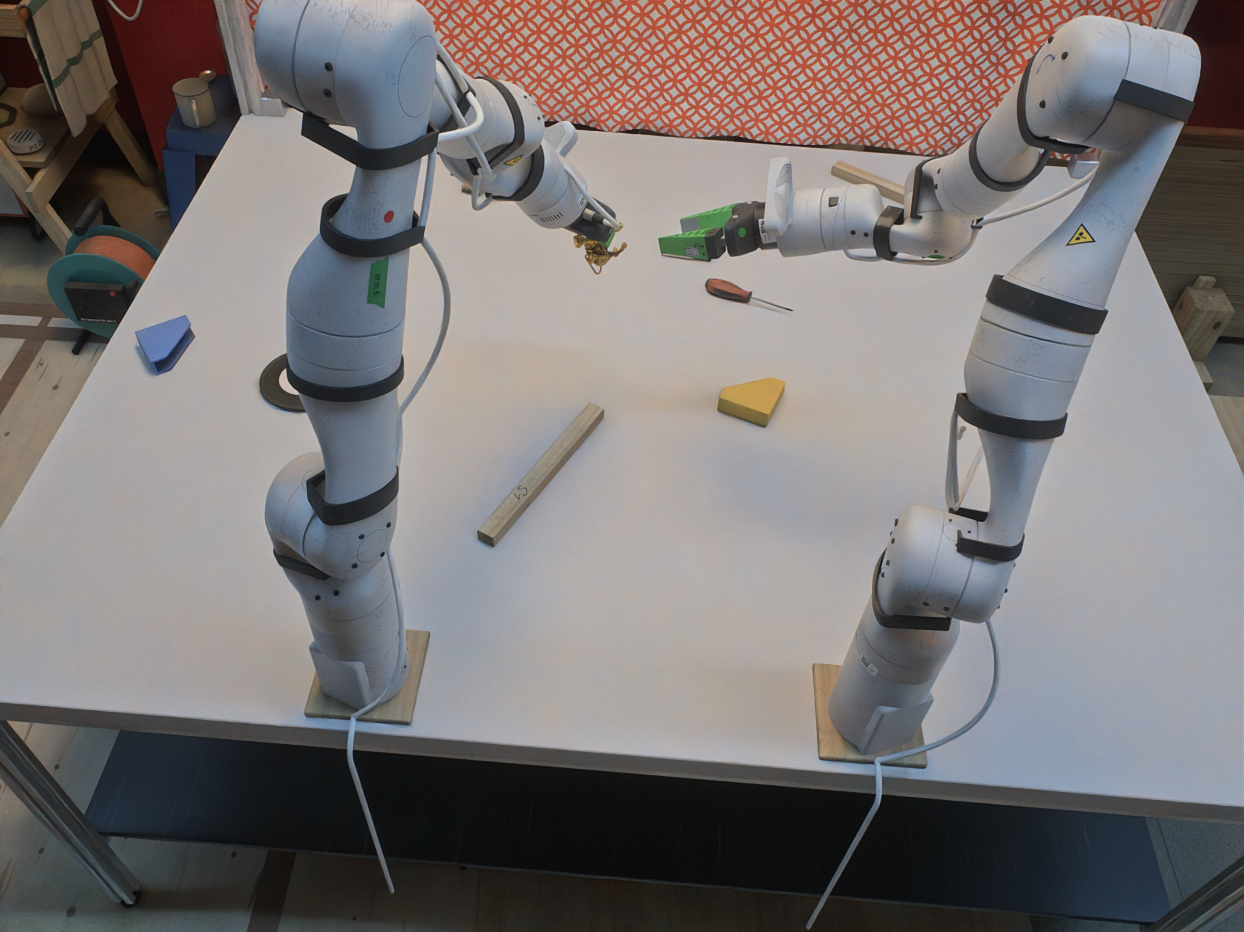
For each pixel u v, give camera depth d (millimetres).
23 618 1213
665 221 1789
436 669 1193
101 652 1188
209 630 1213
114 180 3008
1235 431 2519
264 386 1469
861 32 1814
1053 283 827
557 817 1578
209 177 1816
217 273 1644
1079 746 1164
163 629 1212
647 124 1974
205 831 1540
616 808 1591
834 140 1972
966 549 907
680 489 1389
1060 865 1563
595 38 1851
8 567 1259
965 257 1758
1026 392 850
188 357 1515
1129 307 1688
